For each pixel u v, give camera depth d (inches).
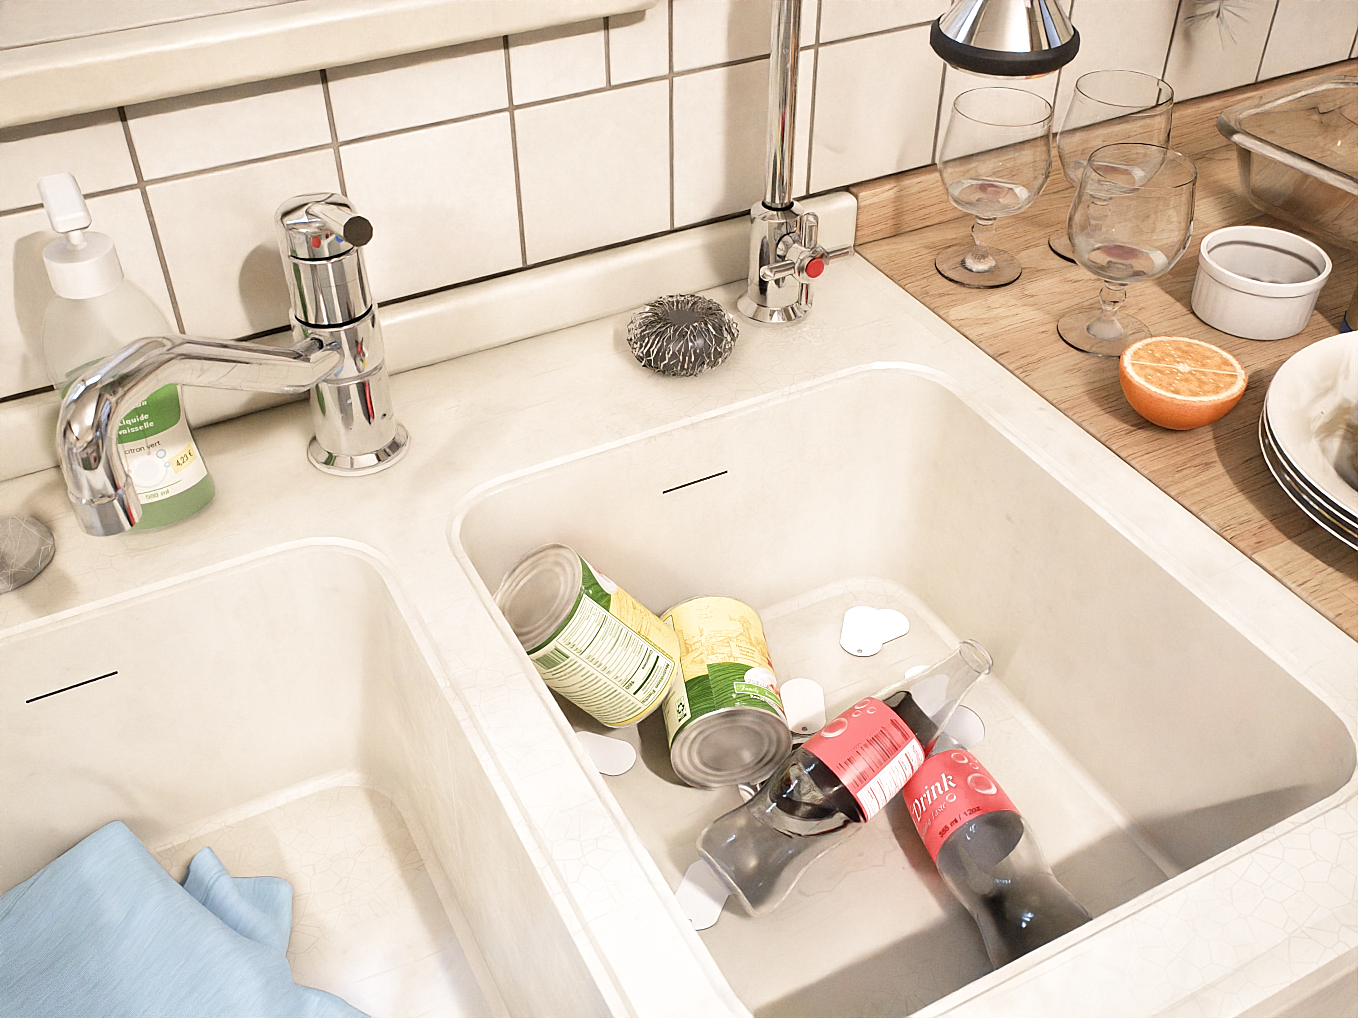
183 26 28.26
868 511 38.14
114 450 21.60
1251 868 23.46
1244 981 21.72
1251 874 23.36
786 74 33.19
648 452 33.46
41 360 31.17
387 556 29.87
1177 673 30.11
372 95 31.29
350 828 32.78
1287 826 24.31
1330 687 26.78
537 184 34.67
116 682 29.69
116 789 31.13
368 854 32.19
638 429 33.50
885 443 36.90
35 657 28.47
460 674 27.09
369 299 30.22
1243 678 28.40
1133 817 32.63
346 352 30.15
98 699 29.70
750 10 34.71
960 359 35.89
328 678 32.28
